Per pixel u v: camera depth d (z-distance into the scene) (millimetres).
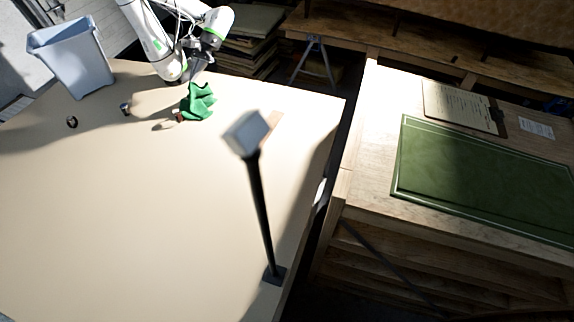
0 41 1347
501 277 744
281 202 920
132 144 1085
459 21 1626
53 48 1047
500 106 878
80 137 1119
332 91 2593
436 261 791
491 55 1810
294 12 2135
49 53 1049
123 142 1093
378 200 655
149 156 1044
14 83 1462
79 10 1649
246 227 865
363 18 2083
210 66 2888
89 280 741
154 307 705
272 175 986
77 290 721
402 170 700
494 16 1506
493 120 824
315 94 1256
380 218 657
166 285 746
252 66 2378
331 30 1930
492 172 691
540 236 574
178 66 1084
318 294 1504
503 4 1436
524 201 631
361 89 882
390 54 1864
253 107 1204
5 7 1327
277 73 2776
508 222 601
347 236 855
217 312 705
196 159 1032
